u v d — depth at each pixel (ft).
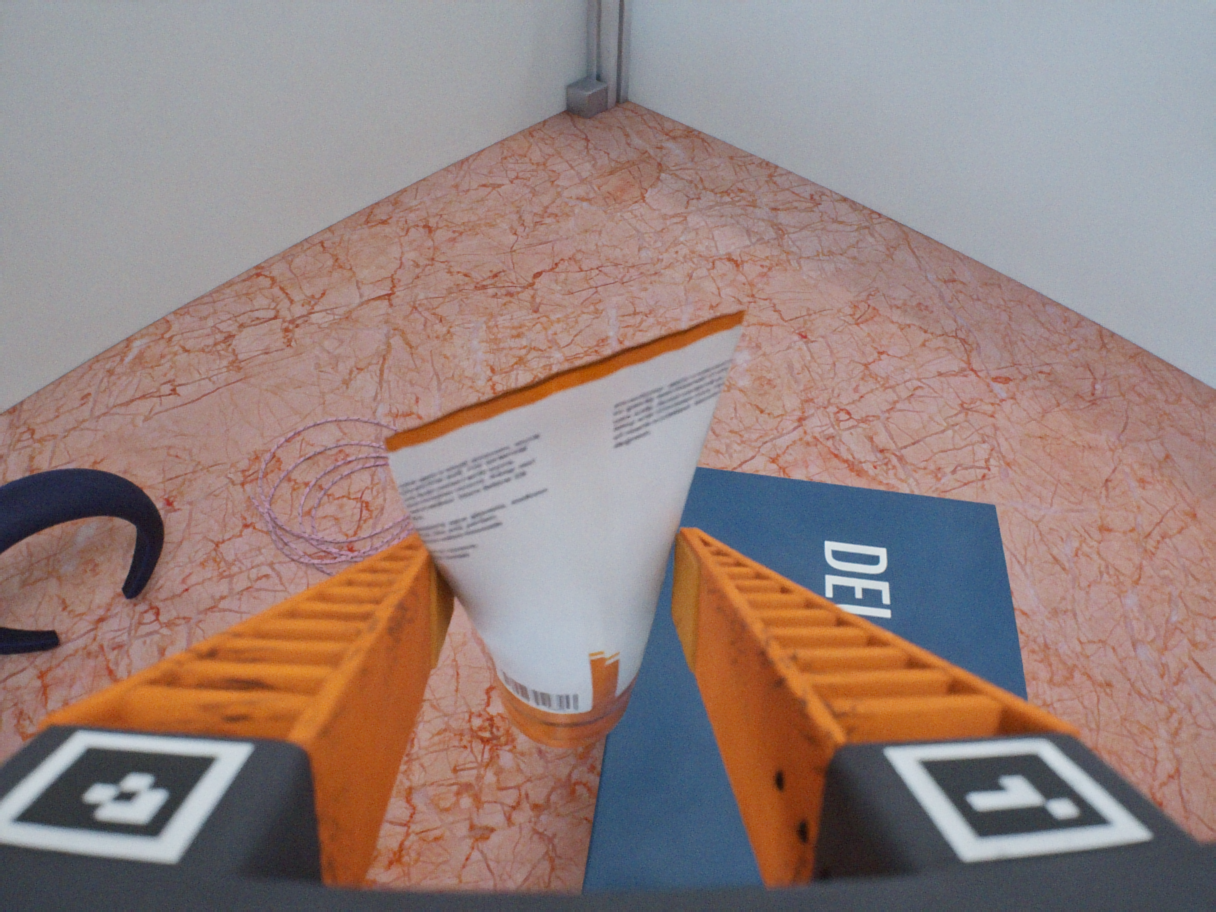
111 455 2.113
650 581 0.572
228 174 2.398
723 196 3.000
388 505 2.038
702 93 3.200
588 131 3.294
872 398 2.334
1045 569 1.964
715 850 1.081
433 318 2.502
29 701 1.646
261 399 2.262
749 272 2.700
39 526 1.465
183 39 2.051
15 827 0.185
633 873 1.058
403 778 1.597
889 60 2.589
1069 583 1.938
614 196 2.974
